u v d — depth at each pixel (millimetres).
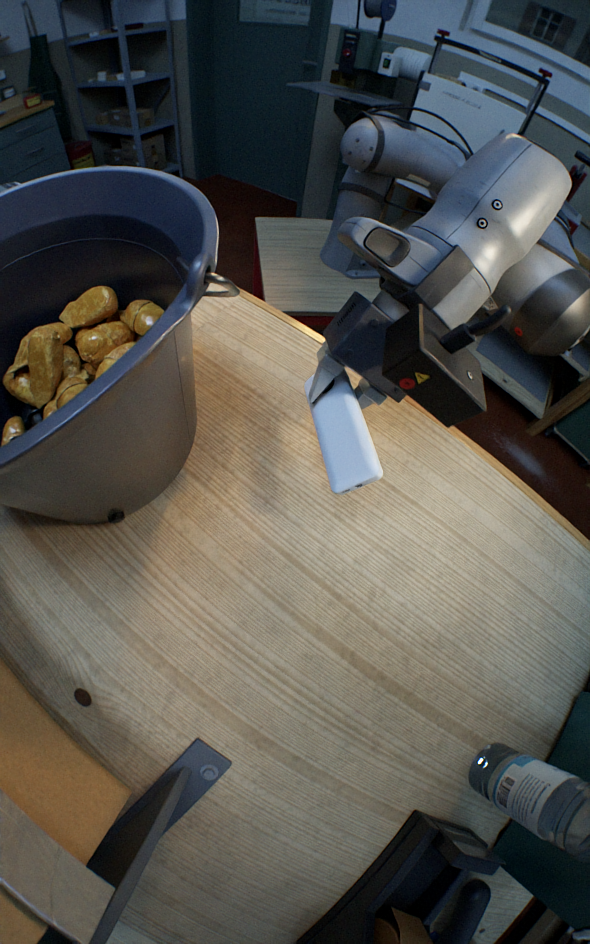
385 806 231
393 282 239
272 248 817
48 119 1269
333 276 787
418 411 409
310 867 200
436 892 163
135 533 324
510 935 471
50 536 313
